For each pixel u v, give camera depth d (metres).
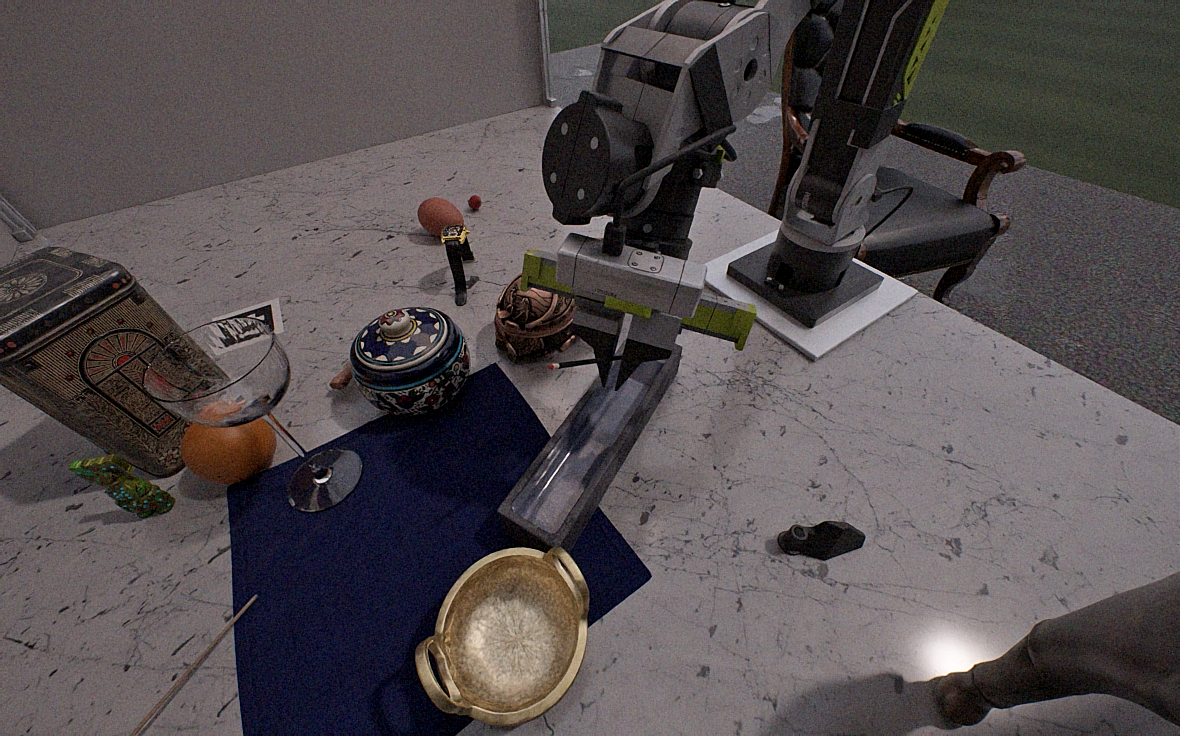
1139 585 0.343
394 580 0.363
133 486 0.381
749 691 0.306
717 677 0.312
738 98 0.265
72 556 0.386
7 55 0.659
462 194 0.824
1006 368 0.495
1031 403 0.462
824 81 0.419
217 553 0.383
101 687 0.320
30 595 0.365
